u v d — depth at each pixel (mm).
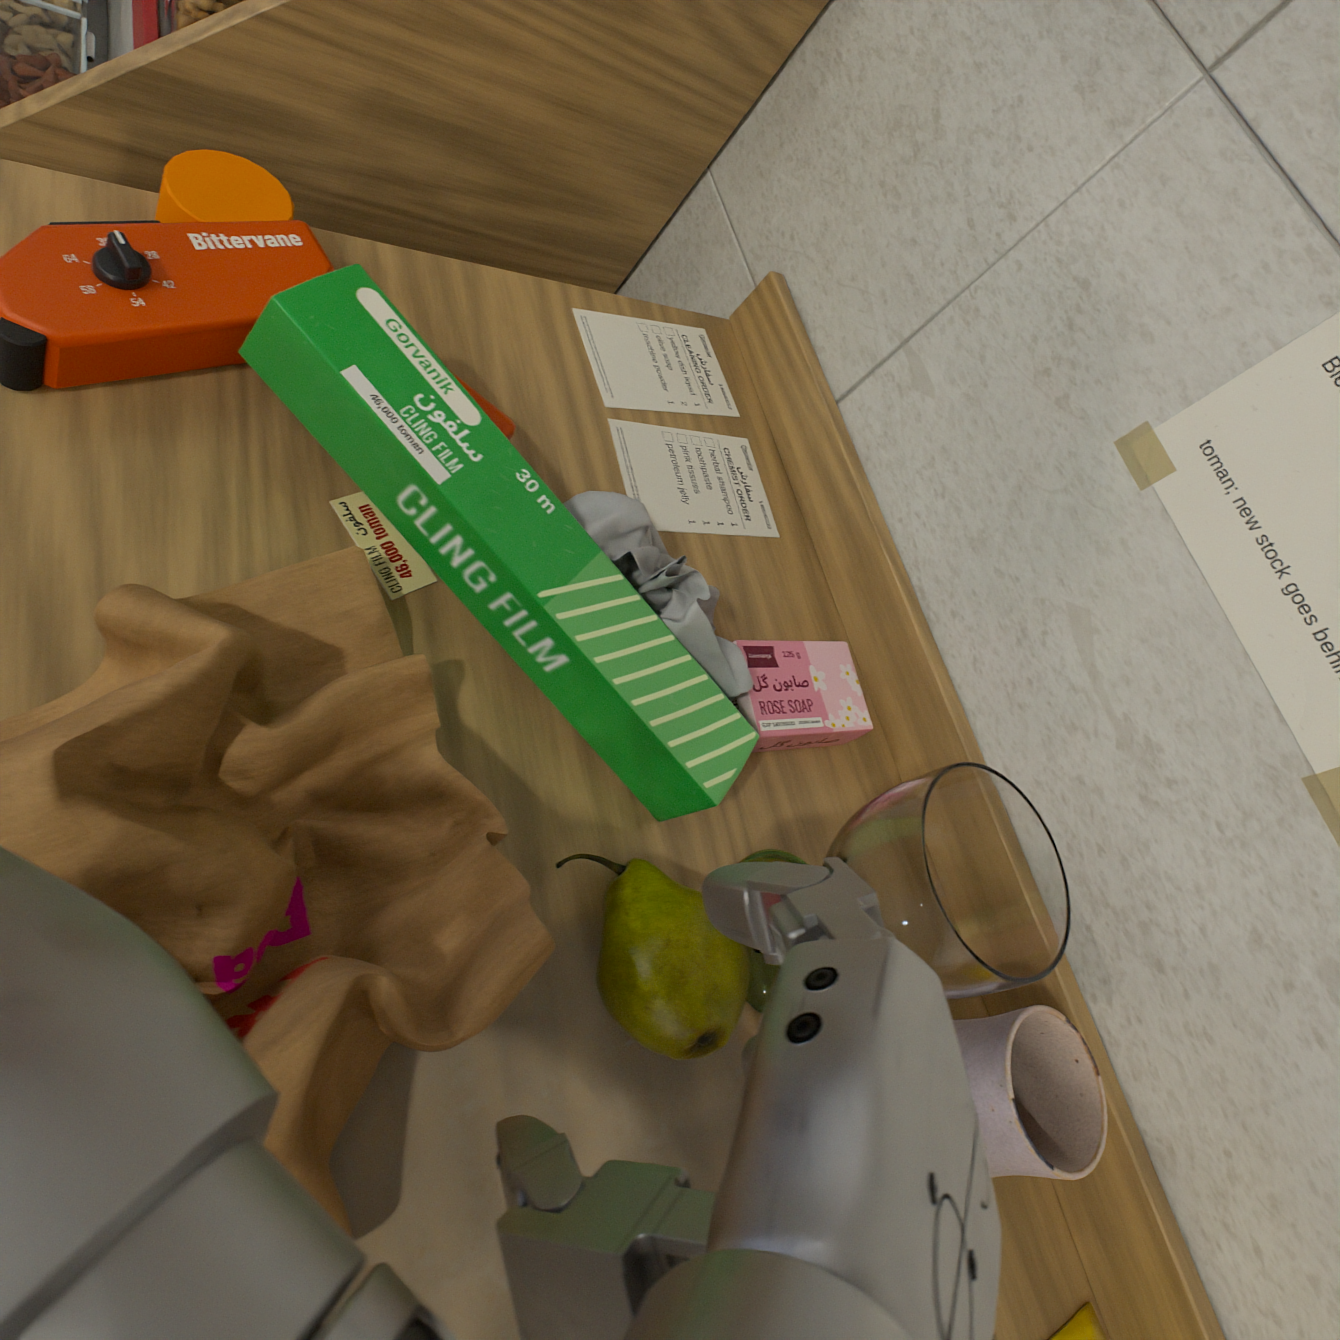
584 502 479
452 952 334
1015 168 550
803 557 636
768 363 694
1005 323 550
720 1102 405
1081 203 514
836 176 669
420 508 409
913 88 615
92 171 615
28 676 336
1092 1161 401
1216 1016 442
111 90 571
